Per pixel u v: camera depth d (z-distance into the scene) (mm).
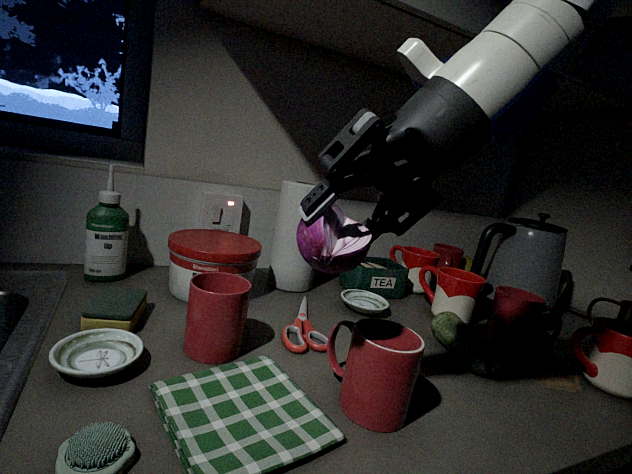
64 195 681
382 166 312
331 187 314
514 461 387
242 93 770
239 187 812
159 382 401
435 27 601
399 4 545
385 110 920
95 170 691
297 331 576
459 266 1007
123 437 310
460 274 773
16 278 608
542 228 776
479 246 804
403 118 306
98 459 289
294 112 826
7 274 617
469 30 599
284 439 350
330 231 331
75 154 766
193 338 464
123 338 462
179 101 725
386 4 551
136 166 731
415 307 791
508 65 275
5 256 667
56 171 666
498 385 532
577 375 604
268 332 574
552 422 466
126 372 424
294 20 675
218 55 733
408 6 547
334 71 840
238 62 751
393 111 930
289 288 753
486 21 608
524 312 636
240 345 490
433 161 328
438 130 291
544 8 269
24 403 355
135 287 655
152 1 775
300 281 754
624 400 549
